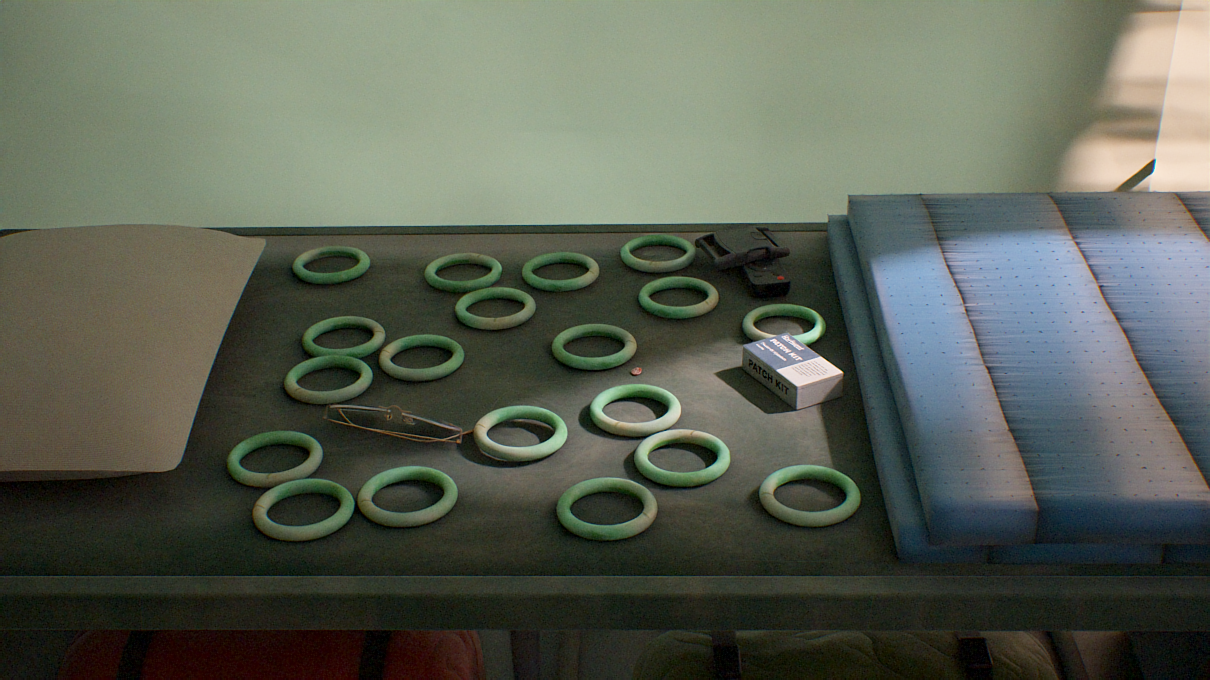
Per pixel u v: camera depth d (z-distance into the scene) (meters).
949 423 1.303
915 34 1.784
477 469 1.360
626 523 1.258
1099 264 1.559
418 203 1.903
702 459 1.367
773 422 1.419
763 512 1.290
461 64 1.802
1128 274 1.538
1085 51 1.807
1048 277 1.536
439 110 1.832
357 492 1.331
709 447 1.372
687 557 1.235
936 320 1.463
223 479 1.355
